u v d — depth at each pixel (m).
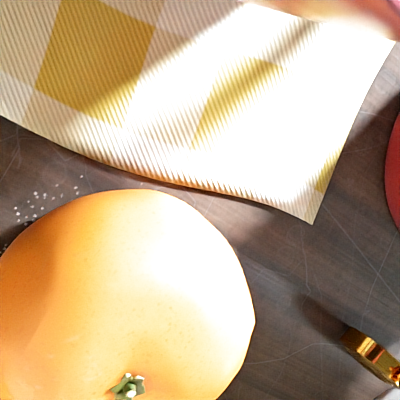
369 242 0.287
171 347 0.197
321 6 0.156
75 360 0.191
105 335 0.191
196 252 0.200
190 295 0.197
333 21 0.163
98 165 0.229
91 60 0.218
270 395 0.287
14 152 0.217
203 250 0.202
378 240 0.289
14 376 0.194
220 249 0.208
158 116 0.231
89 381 0.194
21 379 0.193
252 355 0.278
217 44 0.233
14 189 0.220
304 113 0.255
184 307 0.196
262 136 0.251
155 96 0.229
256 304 0.272
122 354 0.194
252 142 0.249
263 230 0.264
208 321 0.200
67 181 0.227
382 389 0.313
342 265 0.284
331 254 0.280
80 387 0.194
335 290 0.286
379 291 0.297
